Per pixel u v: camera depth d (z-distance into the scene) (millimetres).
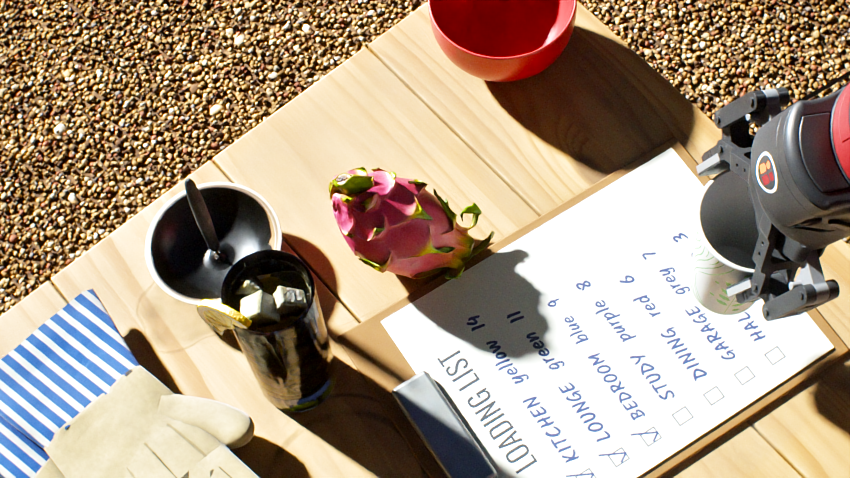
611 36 1297
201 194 1218
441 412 1137
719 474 1119
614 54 1289
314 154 1261
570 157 1246
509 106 1271
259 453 1147
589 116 1263
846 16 2203
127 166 2155
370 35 2236
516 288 1190
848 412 1135
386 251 1148
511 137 1258
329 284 1207
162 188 2140
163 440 1119
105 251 1231
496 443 1134
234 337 1191
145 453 1116
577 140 1253
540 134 1257
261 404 1164
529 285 1190
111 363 1149
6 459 1138
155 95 2205
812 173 812
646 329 1168
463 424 1133
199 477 1104
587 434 1133
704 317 1170
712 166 1016
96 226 2118
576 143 1252
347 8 2260
